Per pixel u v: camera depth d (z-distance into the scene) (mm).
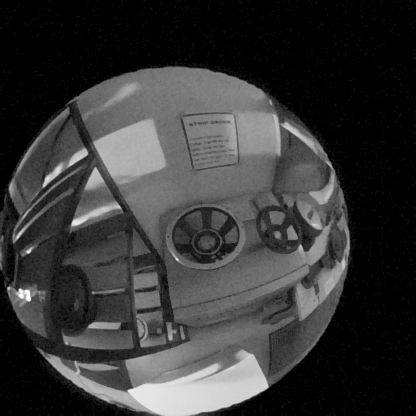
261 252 552
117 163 528
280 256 521
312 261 639
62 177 377
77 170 370
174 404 394
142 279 892
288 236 551
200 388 477
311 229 511
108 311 456
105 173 474
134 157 522
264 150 519
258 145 500
